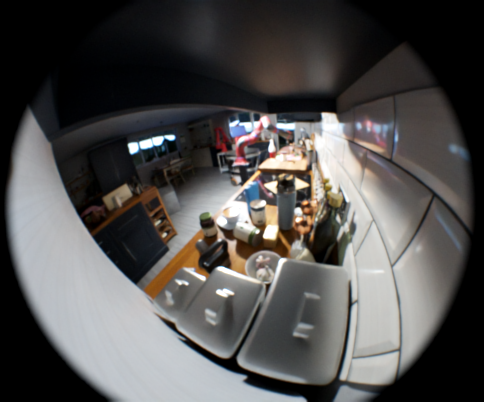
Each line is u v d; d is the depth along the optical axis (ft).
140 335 0.276
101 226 3.066
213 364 0.417
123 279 0.961
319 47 0.280
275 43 0.311
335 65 0.405
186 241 6.429
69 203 0.605
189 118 15.685
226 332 0.606
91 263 0.429
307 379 0.218
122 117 5.623
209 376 0.249
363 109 0.532
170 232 7.213
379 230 0.453
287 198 1.676
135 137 11.919
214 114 16.423
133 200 4.259
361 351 0.192
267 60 0.480
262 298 0.848
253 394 0.178
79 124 0.185
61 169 4.893
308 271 0.759
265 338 0.463
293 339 0.425
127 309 0.413
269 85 0.943
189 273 1.161
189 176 16.759
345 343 0.331
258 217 2.135
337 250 1.149
